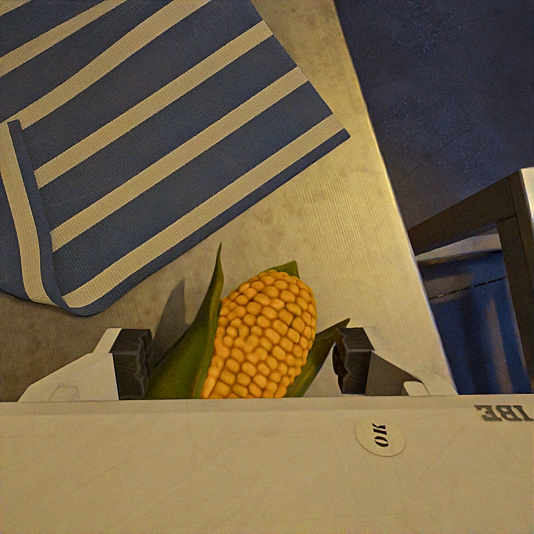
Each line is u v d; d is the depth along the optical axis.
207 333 0.132
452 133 0.997
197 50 0.198
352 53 1.019
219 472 0.076
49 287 0.176
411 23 1.030
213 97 0.196
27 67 0.197
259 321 0.134
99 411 0.090
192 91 0.196
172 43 0.196
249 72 0.197
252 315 0.136
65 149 0.193
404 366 0.121
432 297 0.952
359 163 0.194
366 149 0.195
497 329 0.941
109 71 0.194
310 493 0.073
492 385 0.926
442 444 0.083
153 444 0.082
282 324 0.136
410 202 0.975
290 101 0.196
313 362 0.143
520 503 0.072
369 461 0.079
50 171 0.191
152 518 0.068
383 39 1.024
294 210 0.191
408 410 0.092
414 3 1.037
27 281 0.180
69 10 0.201
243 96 0.196
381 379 0.128
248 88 0.197
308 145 0.194
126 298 0.185
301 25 0.202
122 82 0.195
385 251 0.189
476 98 1.008
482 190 0.367
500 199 0.343
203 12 0.196
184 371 0.129
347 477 0.076
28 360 0.182
